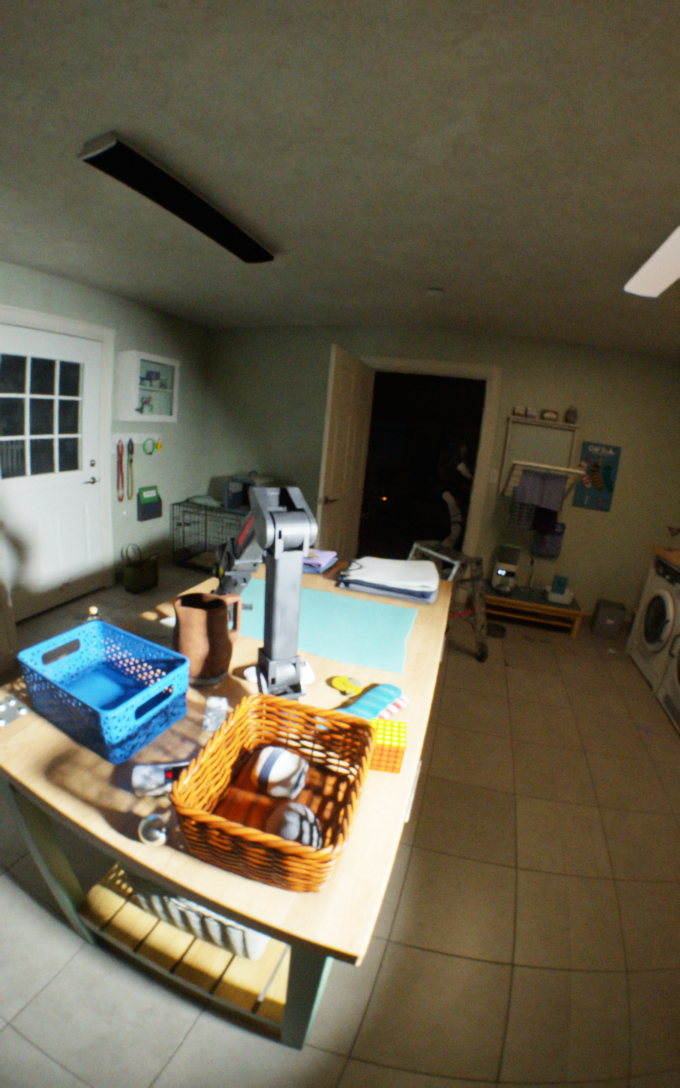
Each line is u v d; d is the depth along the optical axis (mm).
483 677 2561
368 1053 616
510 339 3195
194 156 1157
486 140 952
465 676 2565
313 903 408
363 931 374
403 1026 694
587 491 3234
